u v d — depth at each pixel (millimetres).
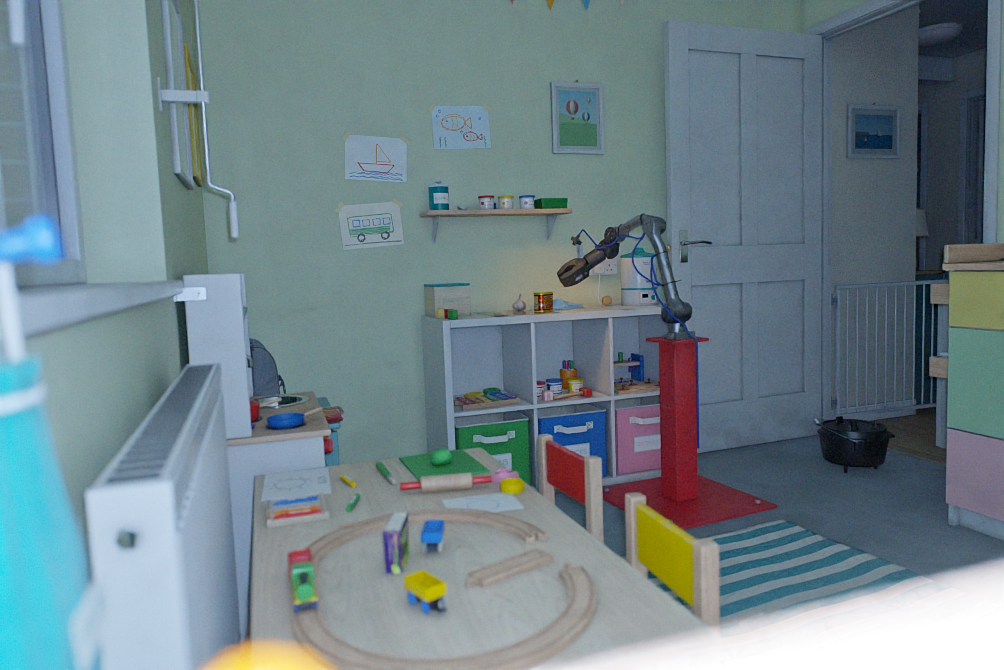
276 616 1016
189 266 2075
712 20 3491
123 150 1497
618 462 3061
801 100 3533
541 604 1022
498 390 3123
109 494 627
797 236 3583
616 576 1103
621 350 3429
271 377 2525
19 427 374
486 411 2830
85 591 425
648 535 1268
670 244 3318
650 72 3402
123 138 1496
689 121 3310
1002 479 2253
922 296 4211
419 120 3062
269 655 913
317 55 2908
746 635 1783
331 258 2984
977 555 2210
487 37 3132
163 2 1785
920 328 4224
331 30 2919
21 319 497
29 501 370
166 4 1787
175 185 1845
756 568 2162
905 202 3971
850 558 2199
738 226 3450
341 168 2971
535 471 2922
